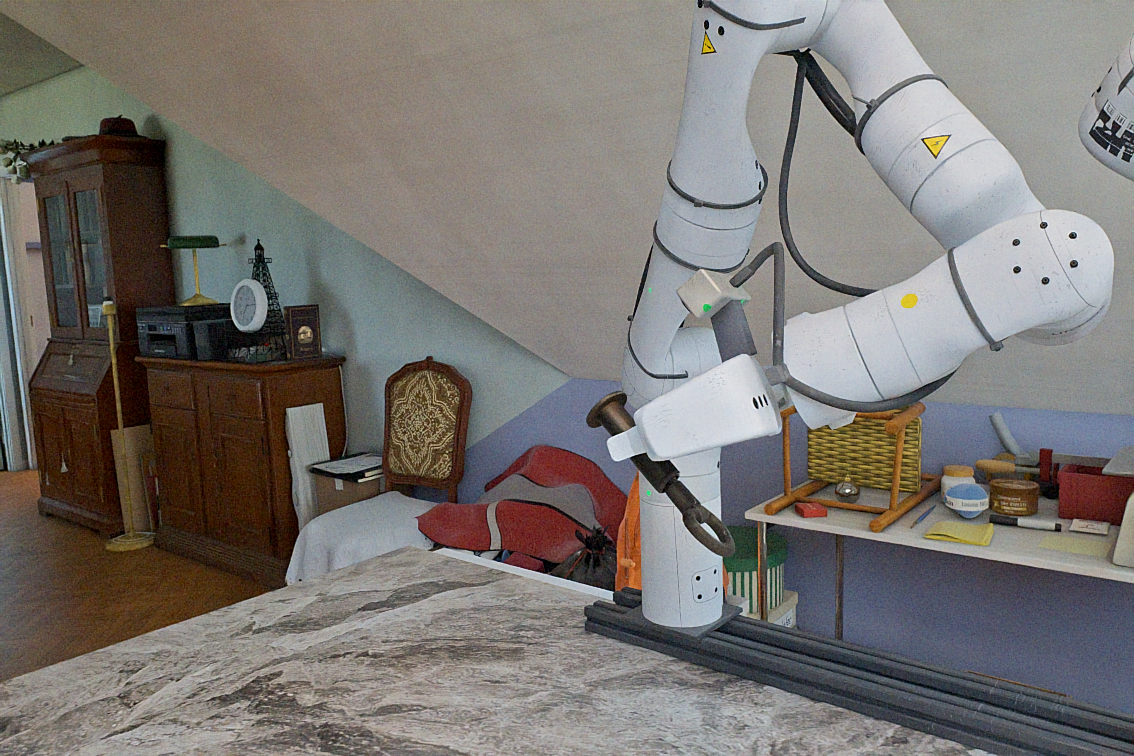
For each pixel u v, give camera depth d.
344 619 1.148
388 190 2.688
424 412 3.421
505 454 3.408
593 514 3.010
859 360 0.580
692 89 0.748
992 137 0.585
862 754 0.797
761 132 1.892
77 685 0.987
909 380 0.582
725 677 0.952
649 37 1.817
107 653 1.069
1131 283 1.799
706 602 0.999
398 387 3.520
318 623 1.138
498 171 2.385
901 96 0.605
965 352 0.558
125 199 4.561
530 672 0.980
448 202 2.603
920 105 0.596
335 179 2.765
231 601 3.655
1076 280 0.513
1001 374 2.183
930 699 0.829
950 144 0.579
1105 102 0.622
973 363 2.194
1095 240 0.514
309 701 0.932
